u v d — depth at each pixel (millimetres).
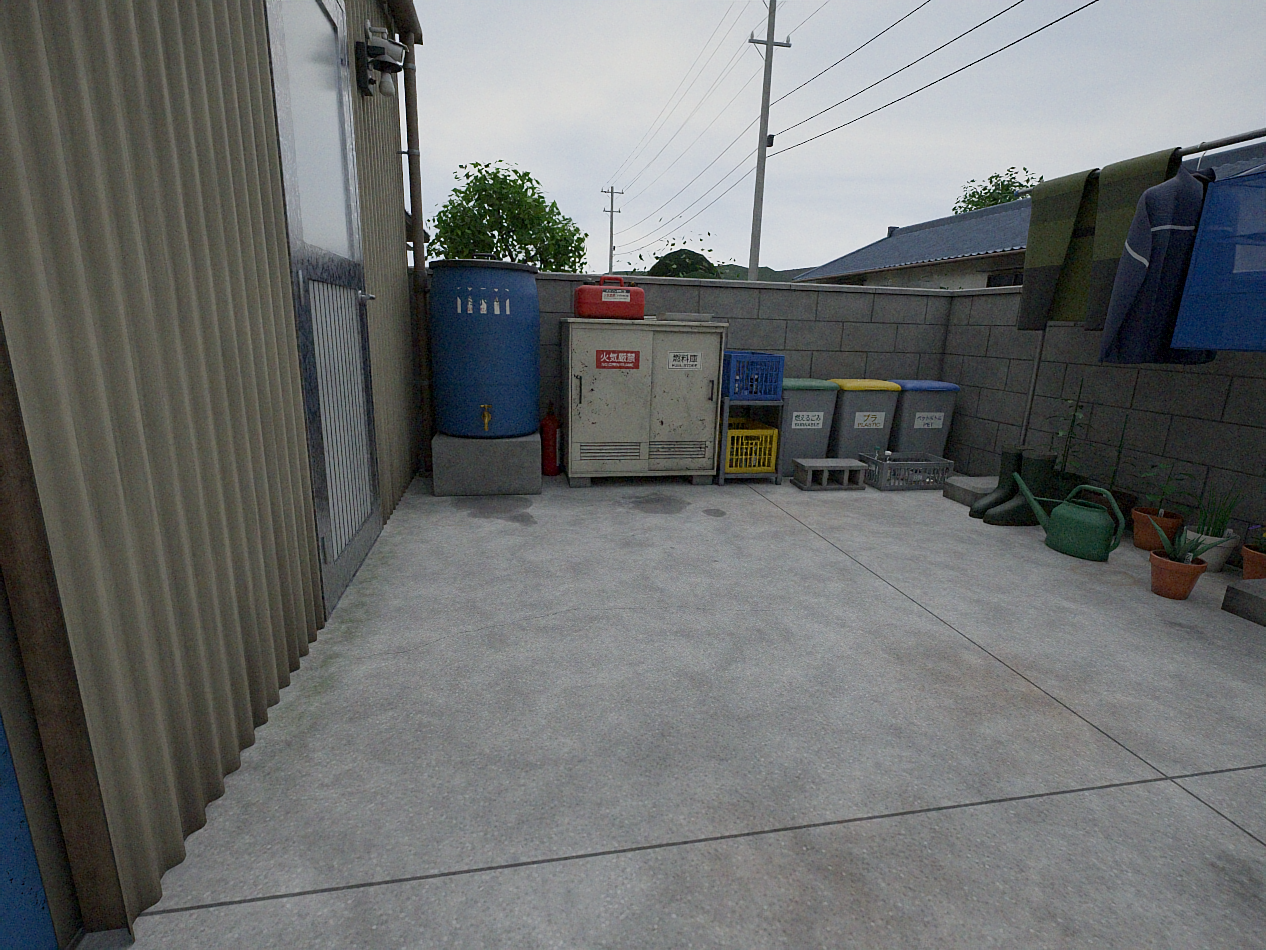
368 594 2081
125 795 917
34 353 760
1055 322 3395
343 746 1344
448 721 1437
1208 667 1774
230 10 1320
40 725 840
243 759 1296
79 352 835
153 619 1005
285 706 1475
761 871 1065
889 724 1474
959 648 1839
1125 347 2458
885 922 980
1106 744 1425
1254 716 1548
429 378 3532
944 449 4286
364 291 2442
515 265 3098
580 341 3285
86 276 864
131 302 959
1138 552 2711
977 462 3983
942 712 1527
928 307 4175
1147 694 1630
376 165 2709
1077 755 1384
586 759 1326
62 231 802
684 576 2307
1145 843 1148
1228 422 2588
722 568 2394
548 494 3347
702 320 3473
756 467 3669
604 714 1480
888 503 3367
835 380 3960
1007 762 1355
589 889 1022
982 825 1179
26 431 729
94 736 863
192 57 1147
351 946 918
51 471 791
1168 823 1197
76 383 838
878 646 1837
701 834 1139
